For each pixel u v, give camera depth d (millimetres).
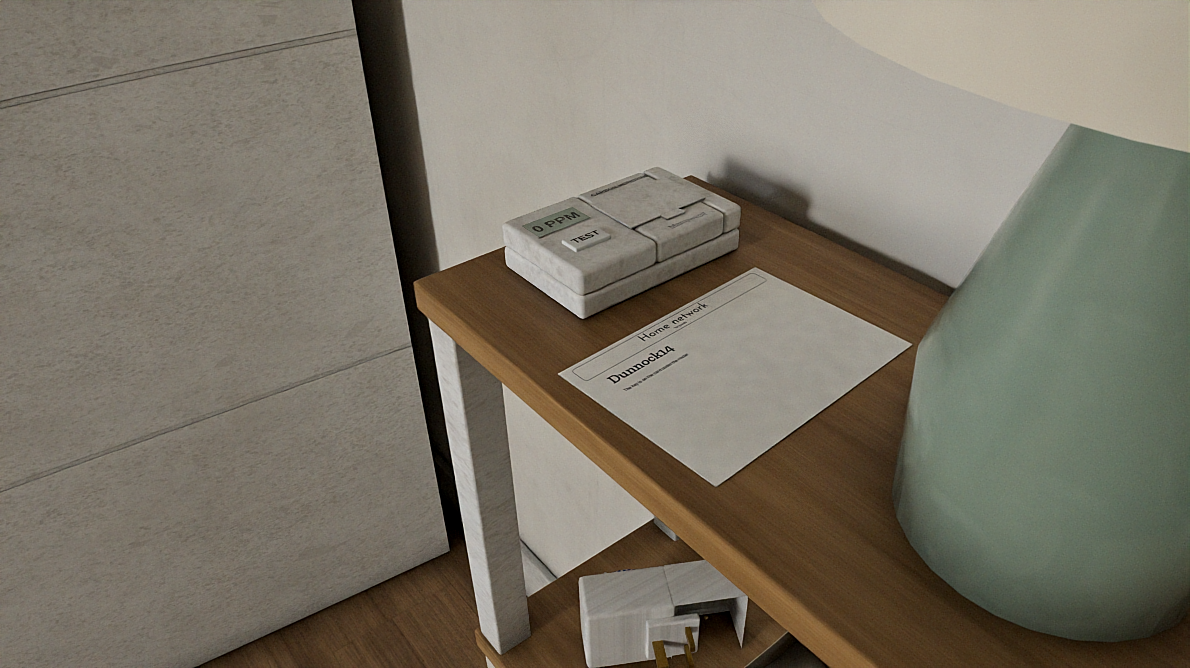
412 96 969
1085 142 245
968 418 278
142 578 1050
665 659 628
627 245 470
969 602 310
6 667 1004
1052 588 279
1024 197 273
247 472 1060
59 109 761
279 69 851
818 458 374
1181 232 227
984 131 442
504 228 495
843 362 429
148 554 1038
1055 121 410
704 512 350
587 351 442
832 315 462
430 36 882
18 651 1002
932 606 310
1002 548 283
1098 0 152
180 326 923
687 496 358
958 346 286
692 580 648
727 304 473
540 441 1047
